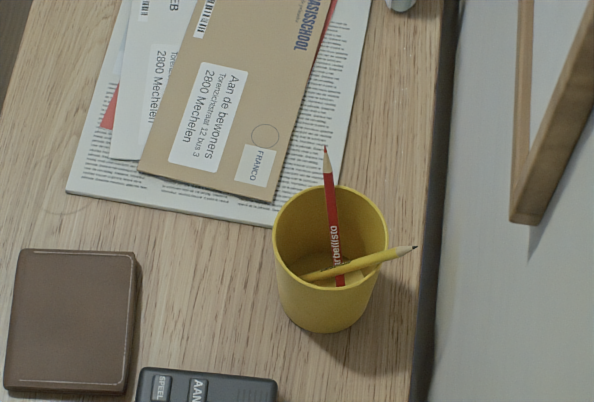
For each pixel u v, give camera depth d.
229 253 0.928
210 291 0.914
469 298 0.744
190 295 0.912
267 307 0.910
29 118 0.976
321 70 0.995
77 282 0.895
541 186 0.487
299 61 0.991
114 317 0.884
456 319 0.802
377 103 0.990
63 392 0.870
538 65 0.524
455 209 0.904
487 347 0.635
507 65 0.695
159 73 0.986
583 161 0.440
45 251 0.906
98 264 0.902
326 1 1.018
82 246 0.928
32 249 0.907
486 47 0.820
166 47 0.997
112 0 1.029
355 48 1.006
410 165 0.965
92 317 0.883
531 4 0.559
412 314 0.910
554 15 0.495
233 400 0.846
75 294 0.891
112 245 0.929
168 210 0.942
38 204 0.942
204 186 0.940
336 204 0.843
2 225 0.934
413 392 1.073
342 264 0.839
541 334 0.482
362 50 1.012
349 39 1.009
